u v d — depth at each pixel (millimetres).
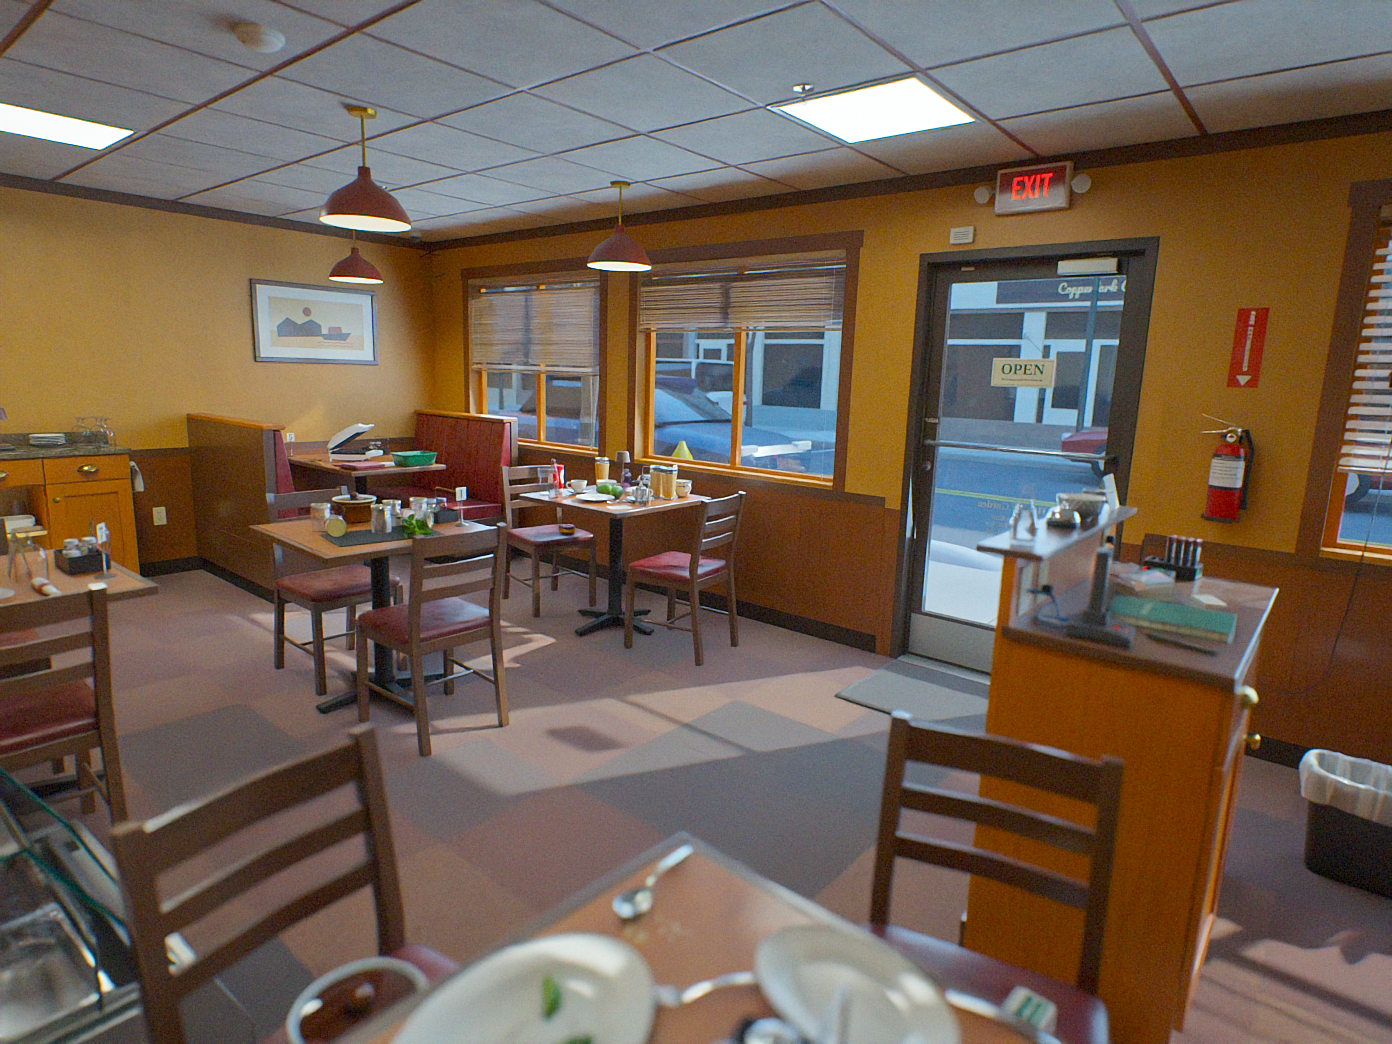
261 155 3841
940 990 923
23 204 4485
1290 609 3041
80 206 4680
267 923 1191
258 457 4569
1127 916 1728
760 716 3400
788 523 4491
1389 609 2856
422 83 2761
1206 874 1621
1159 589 2058
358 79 2742
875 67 2483
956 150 3353
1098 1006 1284
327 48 2478
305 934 2024
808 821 2612
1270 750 3133
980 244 3633
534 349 5798
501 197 4596
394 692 3387
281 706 3342
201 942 1985
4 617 1948
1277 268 2950
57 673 2078
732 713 3421
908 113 2904
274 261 5534
